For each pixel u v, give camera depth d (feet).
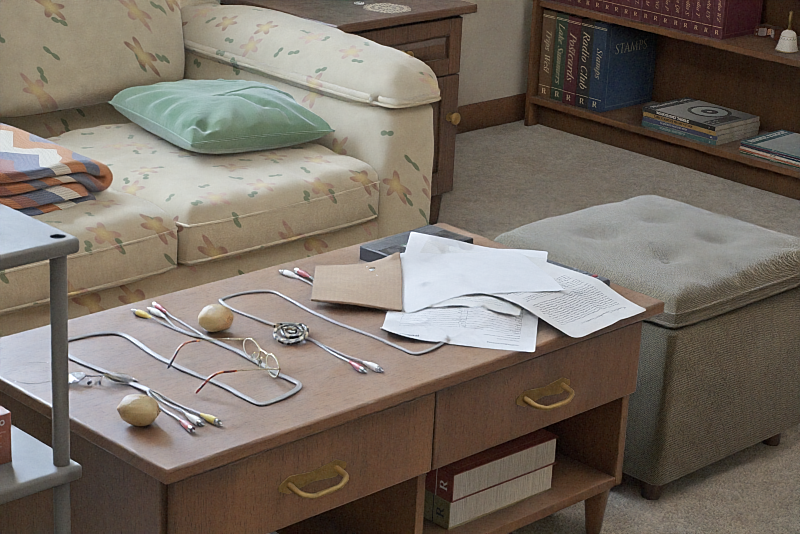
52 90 13.641
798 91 18.088
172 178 12.512
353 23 14.483
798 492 11.522
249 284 10.270
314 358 9.307
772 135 17.841
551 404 9.787
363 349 9.450
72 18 13.587
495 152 18.453
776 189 17.535
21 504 9.119
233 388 8.879
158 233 11.901
